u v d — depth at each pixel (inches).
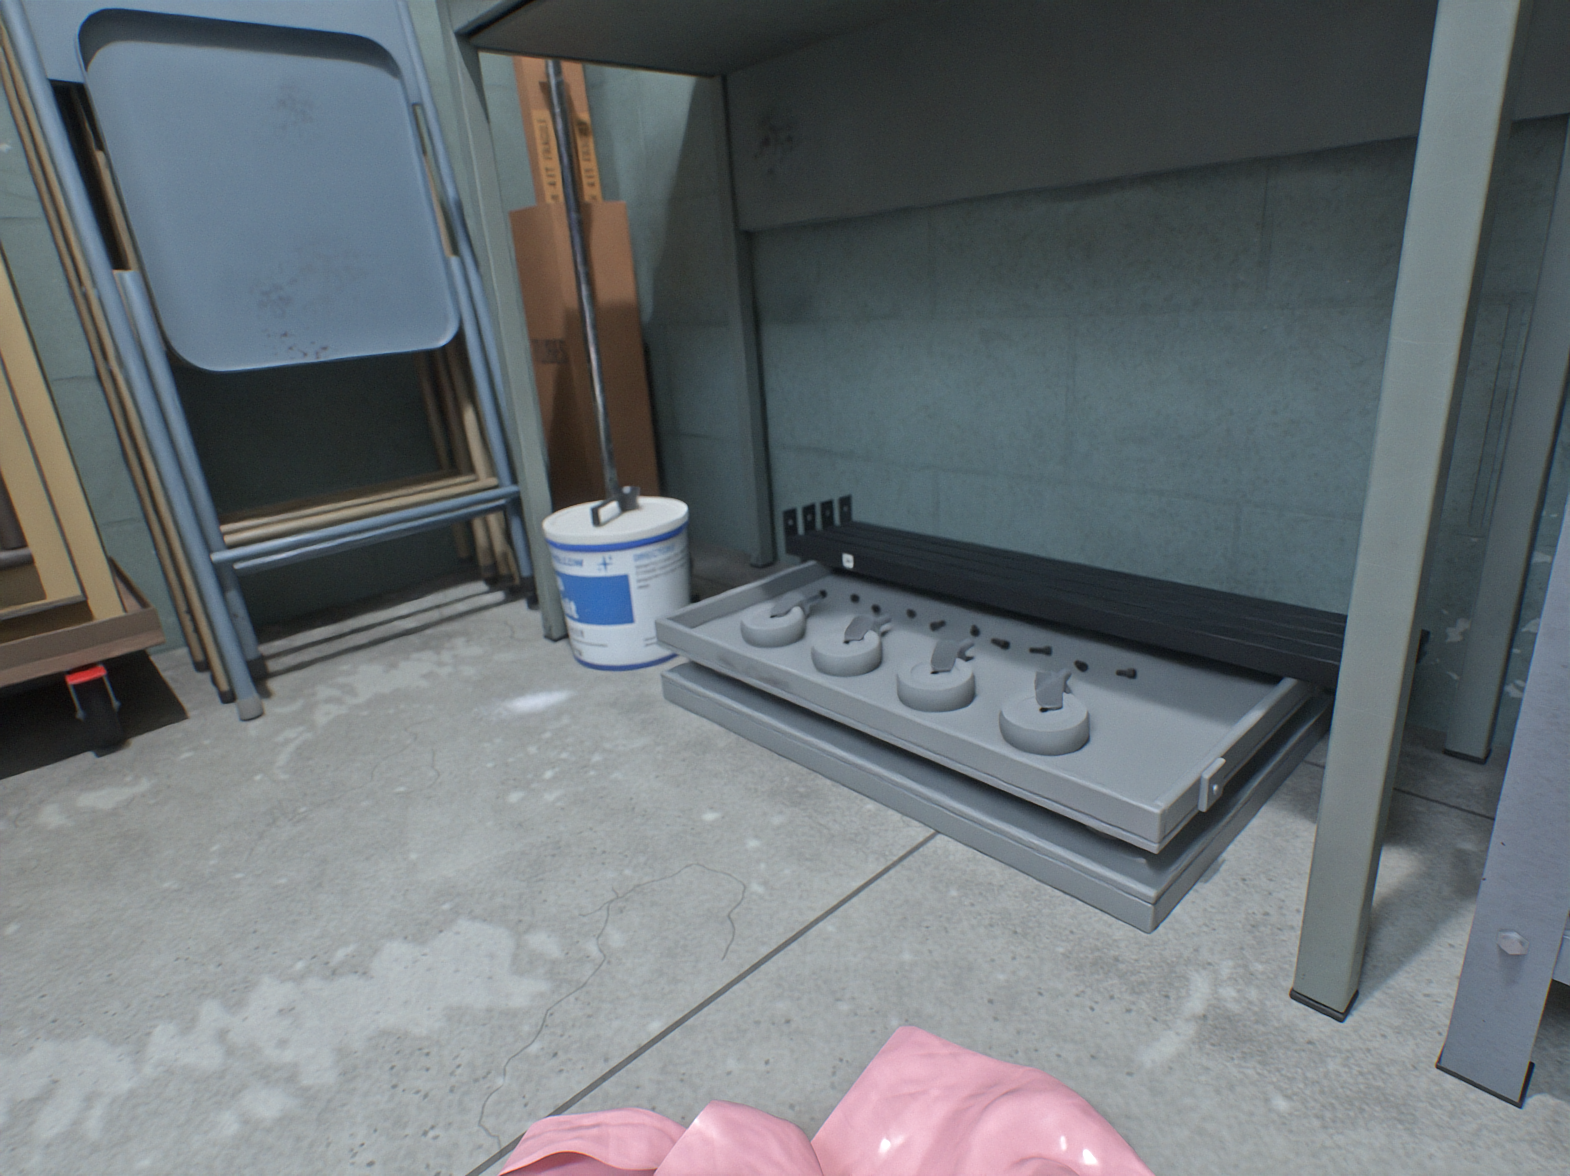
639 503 48.23
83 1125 21.54
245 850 32.22
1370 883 20.62
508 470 52.03
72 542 39.79
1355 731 19.52
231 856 31.92
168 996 25.48
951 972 24.10
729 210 52.00
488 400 50.88
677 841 30.75
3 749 41.70
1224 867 27.33
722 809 32.42
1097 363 39.97
